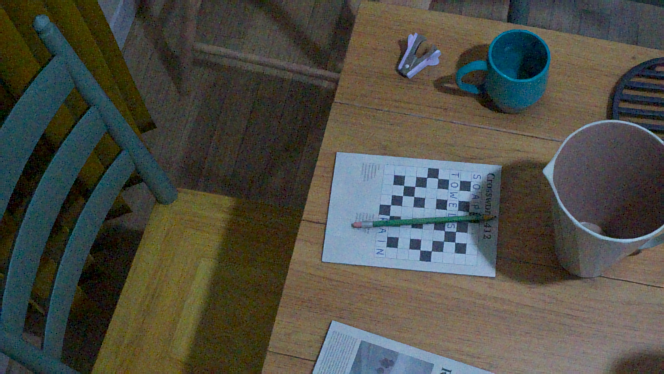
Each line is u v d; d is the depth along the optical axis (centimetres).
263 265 145.0
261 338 140.1
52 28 110.9
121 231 198.4
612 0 215.2
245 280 144.3
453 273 110.4
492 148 117.2
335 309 109.8
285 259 145.2
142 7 222.8
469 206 113.7
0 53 134.6
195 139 206.5
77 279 132.0
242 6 220.8
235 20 219.2
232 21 219.2
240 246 146.5
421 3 179.6
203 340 140.7
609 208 107.3
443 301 109.4
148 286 144.6
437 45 124.1
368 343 107.2
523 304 108.6
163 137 207.3
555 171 96.3
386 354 106.6
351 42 125.2
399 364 106.0
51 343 124.3
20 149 113.3
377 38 125.2
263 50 215.1
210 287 144.0
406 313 109.1
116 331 141.8
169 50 216.9
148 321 142.2
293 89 210.2
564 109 118.9
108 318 190.4
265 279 144.1
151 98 211.8
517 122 118.5
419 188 115.2
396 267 111.1
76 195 164.8
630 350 105.3
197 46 195.3
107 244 186.6
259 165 202.8
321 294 110.7
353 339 107.6
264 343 140.0
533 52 116.9
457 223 112.9
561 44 123.0
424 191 114.9
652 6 213.9
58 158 120.4
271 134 205.8
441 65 122.8
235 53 193.8
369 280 111.1
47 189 120.0
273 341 108.7
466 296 109.4
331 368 106.3
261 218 148.1
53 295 124.9
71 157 123.6
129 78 181.0
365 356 106.6
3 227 141.8
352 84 122.4
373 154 117.9
